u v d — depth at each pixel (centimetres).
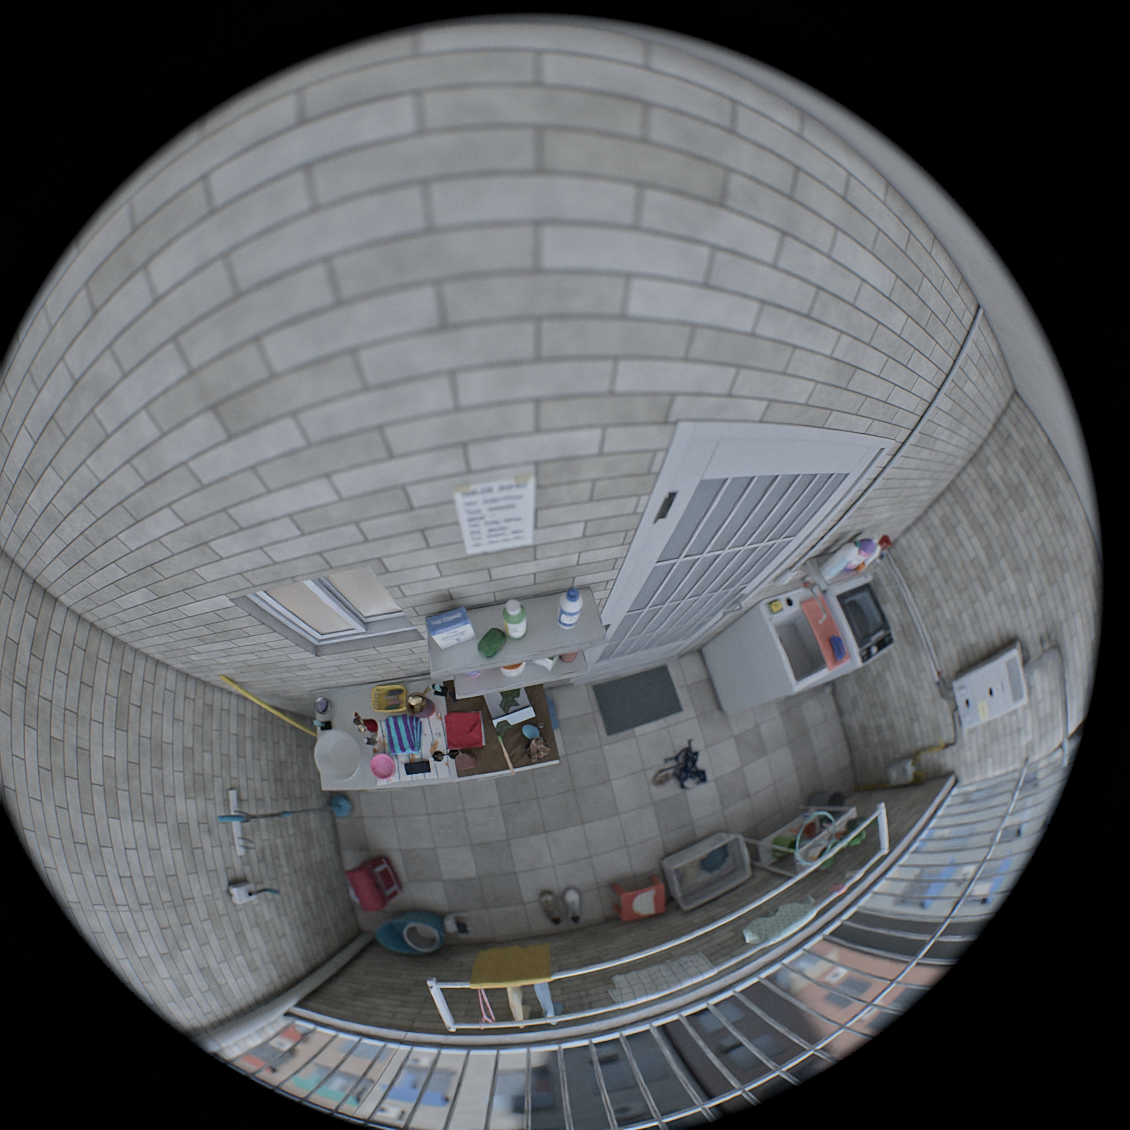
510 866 177.7
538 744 131.0
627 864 176.0
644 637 182.3
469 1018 66.5
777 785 192.9
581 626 99.4
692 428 55.5
